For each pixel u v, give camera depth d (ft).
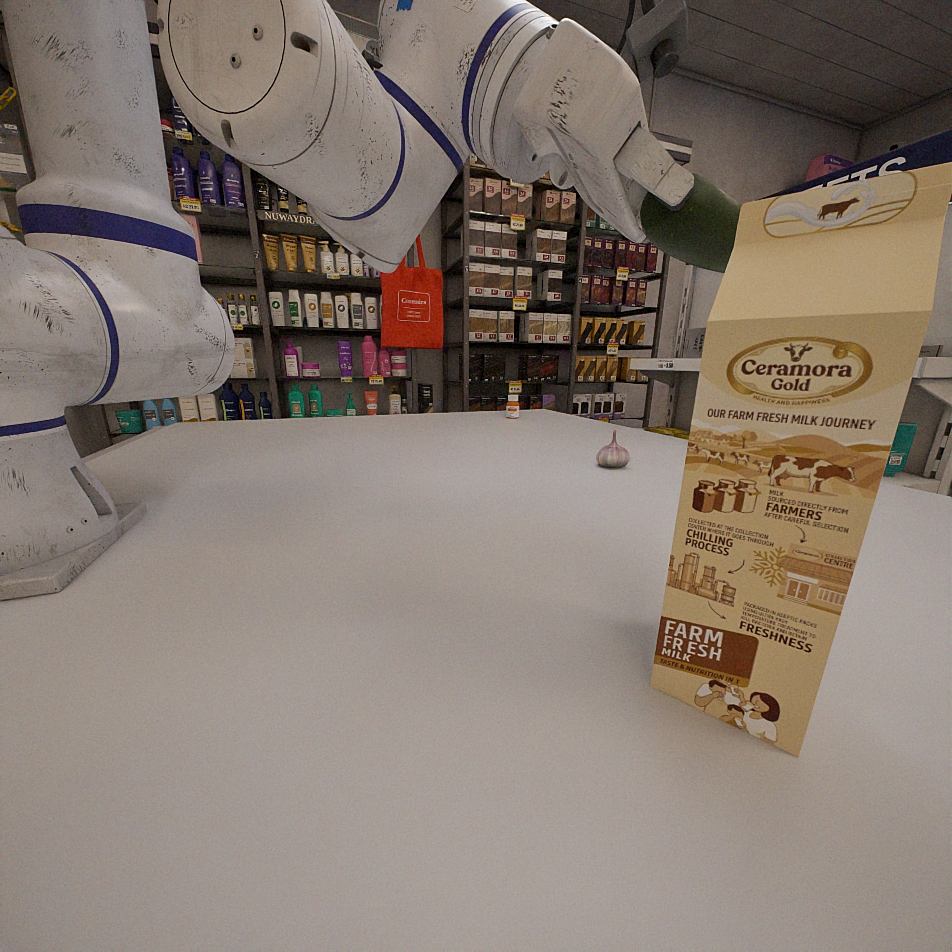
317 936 0.454
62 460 1.272
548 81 0.783
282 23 0.671
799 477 0.587
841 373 0.536
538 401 8.444
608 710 0.752
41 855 0.526
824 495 0.573
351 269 6.844
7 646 0.906
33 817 0.570
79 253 1.372
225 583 1.168
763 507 0.623
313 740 0.688
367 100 0.850
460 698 0.776
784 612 0.634
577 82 0.752
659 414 11.411
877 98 9.948
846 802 0.597
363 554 1.348
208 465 2.460
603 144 0.782
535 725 0.720
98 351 1.341
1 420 1.112
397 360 7.428
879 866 0.521
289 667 0.851
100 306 1.340
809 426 0.568
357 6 6.889
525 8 0.965
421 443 3.161
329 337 8.036
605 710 0.752
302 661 0.868
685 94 9.234
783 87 9.577
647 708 0.757
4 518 1.107
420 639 0.939
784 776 0.634
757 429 0.607
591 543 1.443
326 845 0.539
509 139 1.040
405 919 0.469
